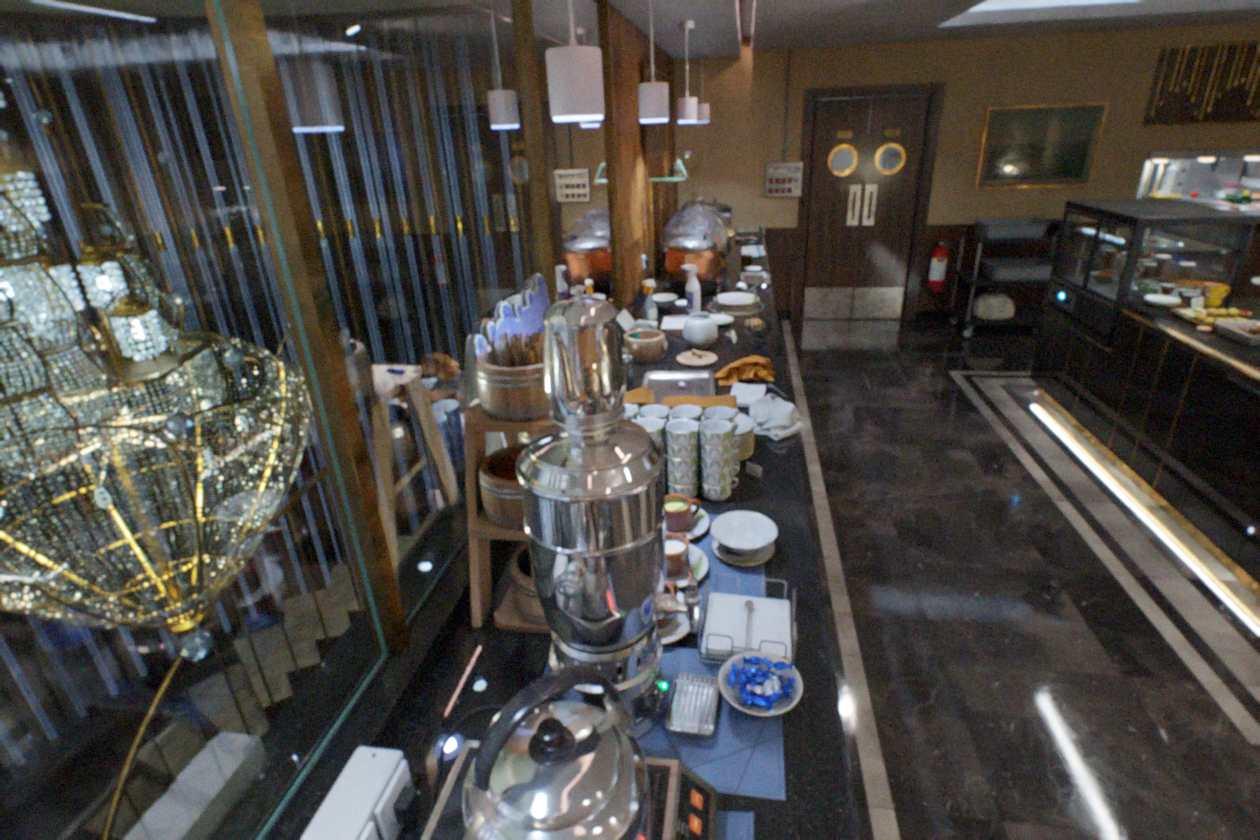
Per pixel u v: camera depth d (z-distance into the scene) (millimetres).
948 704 2220
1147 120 5462
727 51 5331
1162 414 3166
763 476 1932
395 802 945
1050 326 4335
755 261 4900
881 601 2705
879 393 4749
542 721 773
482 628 1382
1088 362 3851
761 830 966
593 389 891
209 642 2005
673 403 2218
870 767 2015
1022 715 2168
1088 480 3527
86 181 3279
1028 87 5503
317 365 1003
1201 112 5375
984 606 2655
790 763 1065
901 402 4584
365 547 1139
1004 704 2211
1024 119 5589
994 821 1847
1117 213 3571
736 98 5850
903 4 3630
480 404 1347
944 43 5462
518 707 717
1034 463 3719
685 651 1297
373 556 1144
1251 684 2250
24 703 4438
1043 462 3726
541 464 927
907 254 6216
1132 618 2562
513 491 1259
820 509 3362
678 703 1179
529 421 1259
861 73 5634
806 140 5889
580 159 3338
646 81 4120
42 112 1533
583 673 768
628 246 3731
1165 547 2966
